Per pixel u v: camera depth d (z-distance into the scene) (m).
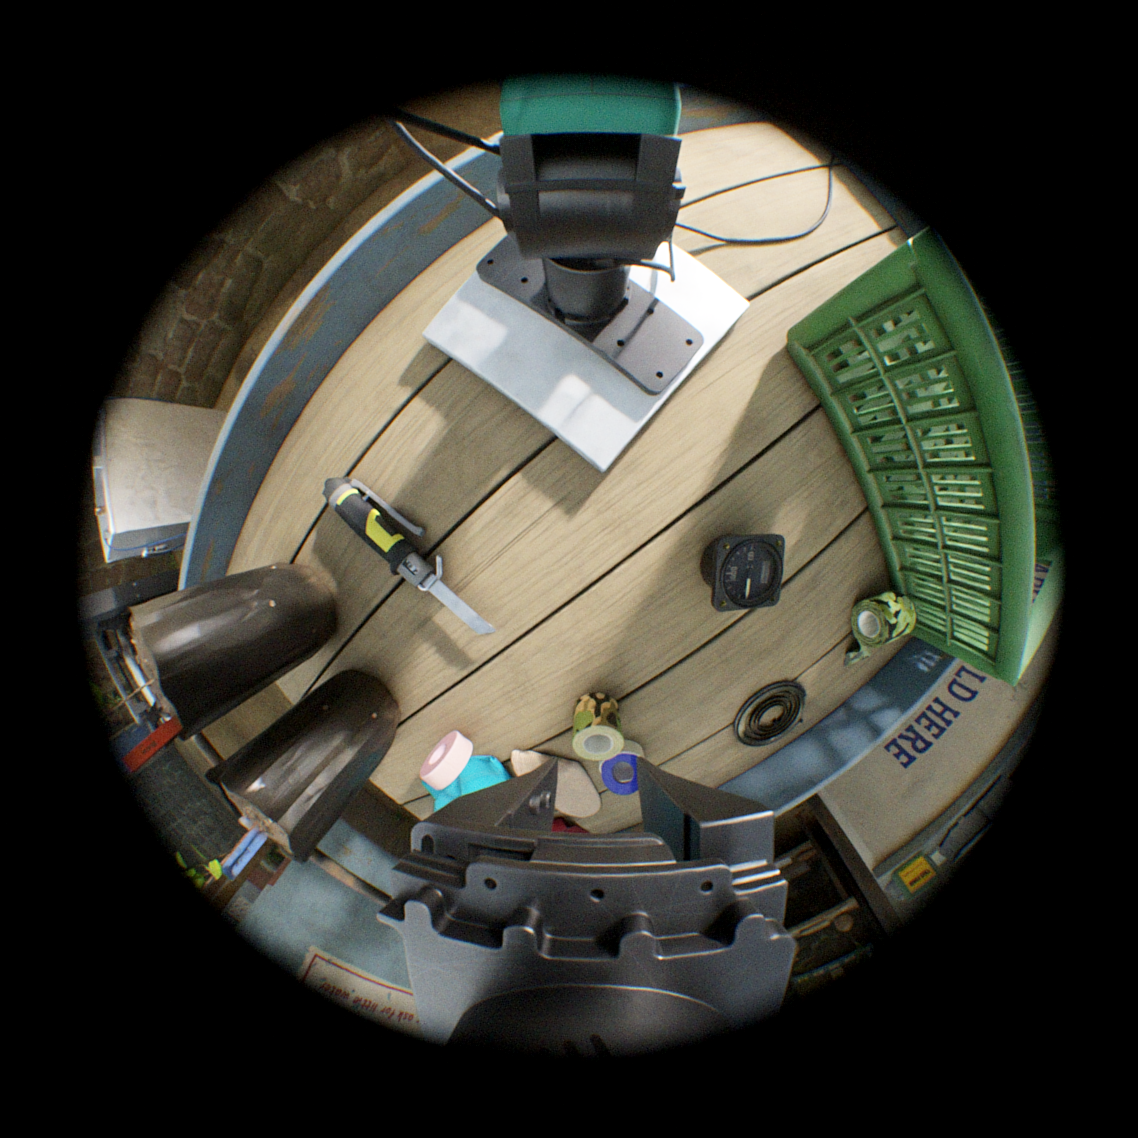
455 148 0.559
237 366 0.855
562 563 0.255
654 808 0.082
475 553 0.257
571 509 0.243
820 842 1.383
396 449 0.237
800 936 0.839
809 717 0.287
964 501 0.191
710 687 0.279
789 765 0.273
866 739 0.220
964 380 0.069
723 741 0.299
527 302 0.179
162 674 0.088
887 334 0.101
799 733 0.294
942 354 0.072
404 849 1.384
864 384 0.142
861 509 0.223
